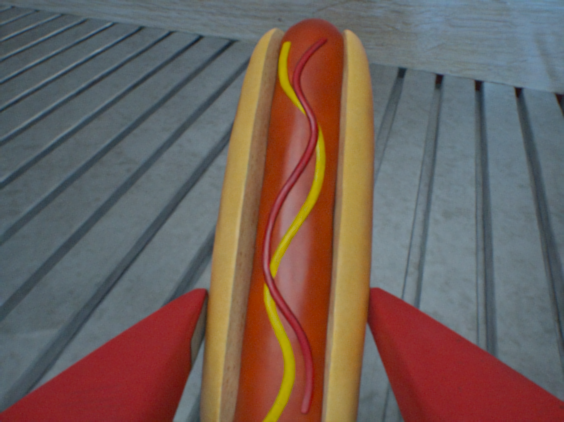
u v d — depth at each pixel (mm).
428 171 383
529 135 424
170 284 263
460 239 302
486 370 89
